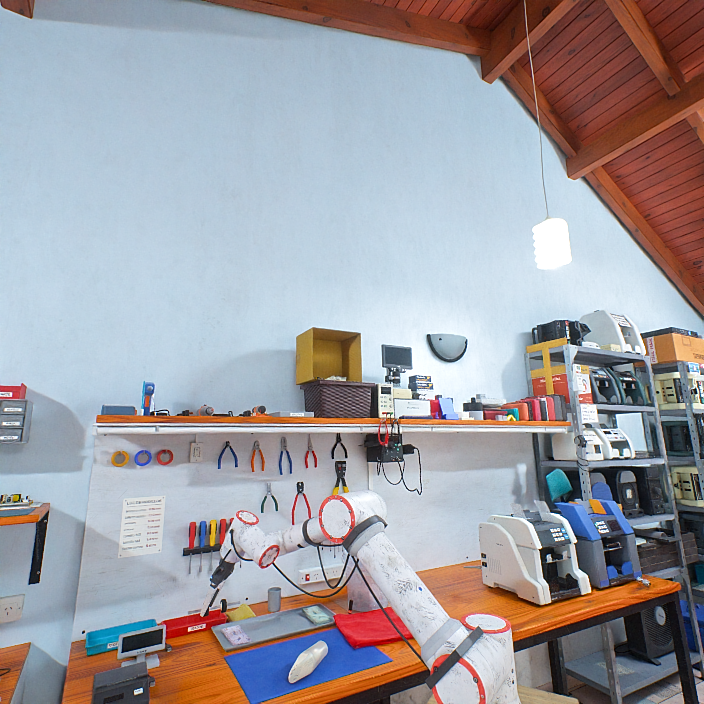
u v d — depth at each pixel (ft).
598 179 12.216
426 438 8.013
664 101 10.158
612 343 10.086
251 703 3.742
